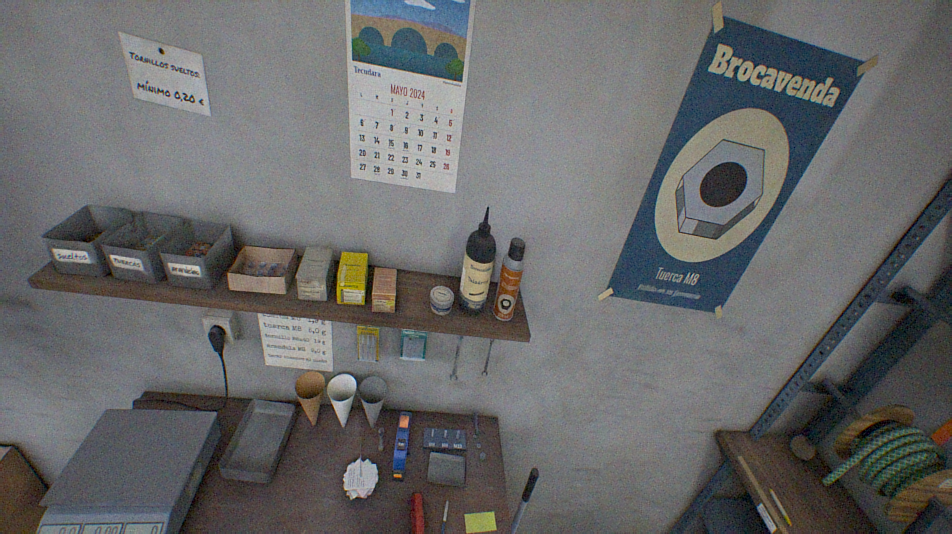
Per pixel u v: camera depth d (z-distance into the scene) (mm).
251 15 687
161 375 1106
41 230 861
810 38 775
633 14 731
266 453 1064
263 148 806
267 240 914
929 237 1057
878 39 786
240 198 857
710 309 1132
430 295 879
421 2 695
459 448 1184
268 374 1135
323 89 757
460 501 1076
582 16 726
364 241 935
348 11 694
